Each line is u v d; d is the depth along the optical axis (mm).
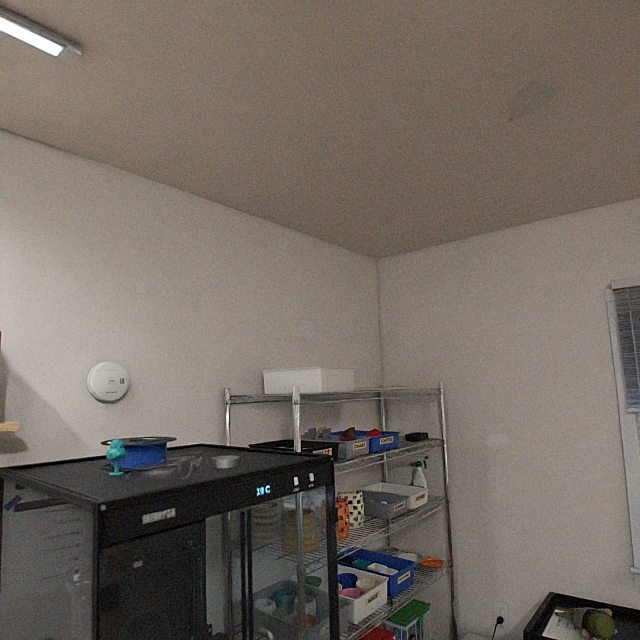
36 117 1300
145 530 830
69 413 1402
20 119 1304
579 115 1379
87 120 1330
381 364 2815
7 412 1272
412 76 1191
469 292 2499
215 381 1846
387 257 2867
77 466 1223
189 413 1735
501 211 2160
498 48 1092
